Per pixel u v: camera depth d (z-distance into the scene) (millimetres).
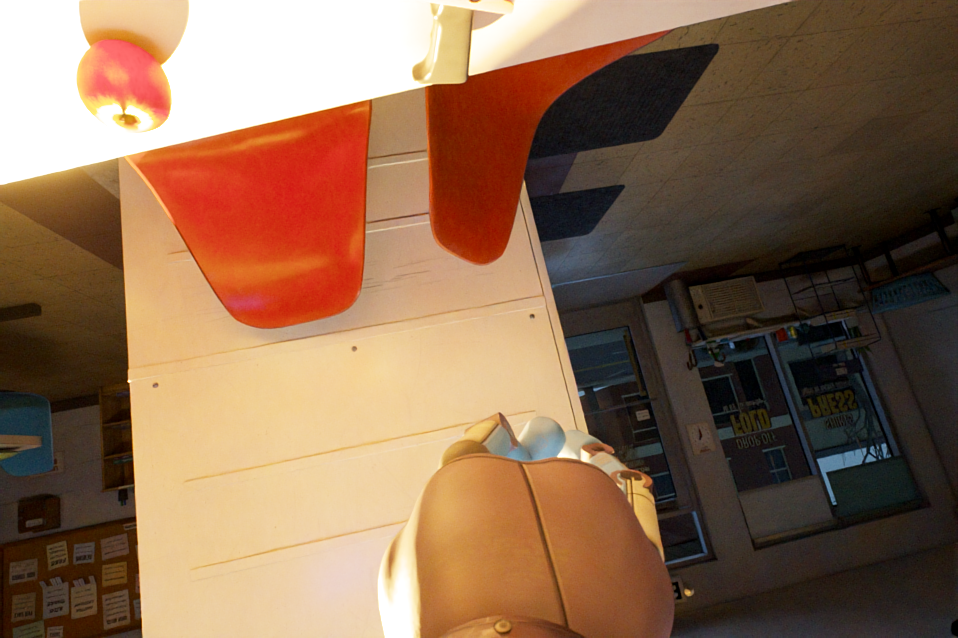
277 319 938
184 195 903
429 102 635
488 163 853
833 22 1618
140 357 983
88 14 362
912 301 4382
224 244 917
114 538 4156
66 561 4094
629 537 131
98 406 4413
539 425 226
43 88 414
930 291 4551
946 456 4749
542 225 2746
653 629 121
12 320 2564
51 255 2031
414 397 1000
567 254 3331
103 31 377
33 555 4090
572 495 134
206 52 413
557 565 117
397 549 148
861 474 4780
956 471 4683
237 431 962
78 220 1834
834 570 4501
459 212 756
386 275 1057
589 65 927
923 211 4103
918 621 3437
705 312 4819
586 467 144
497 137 882
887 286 4628
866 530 4605
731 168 2542
